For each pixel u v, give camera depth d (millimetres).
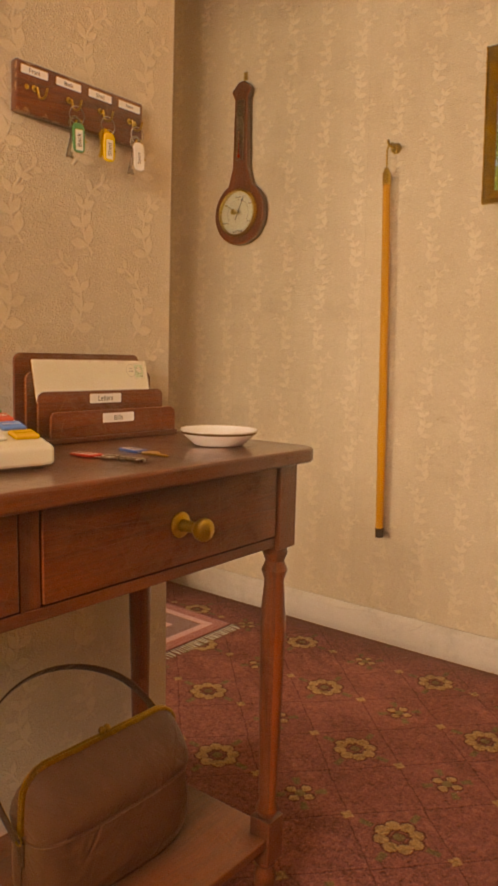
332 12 2259
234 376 2632
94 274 1159
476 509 2100
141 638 1230
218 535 915
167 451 941
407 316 2189
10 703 1105
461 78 2020
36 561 700
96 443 1009
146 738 1028
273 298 2496
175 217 2753
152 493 815
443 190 2084
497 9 1937
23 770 1134
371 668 2113
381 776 1550
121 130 1153
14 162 1024
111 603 1255
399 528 2262
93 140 1131
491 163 1974
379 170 2206
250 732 1730
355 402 2326
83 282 1143
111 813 941
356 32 2213
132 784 971
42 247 1077
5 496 632
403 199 2164
